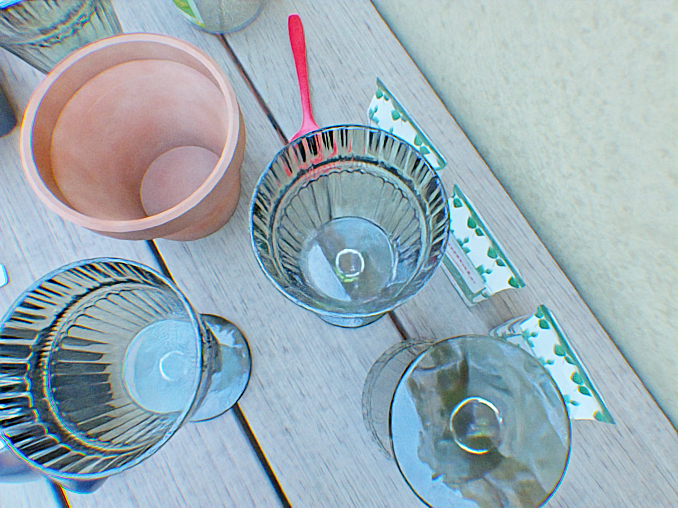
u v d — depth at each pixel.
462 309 0.360
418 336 0.356
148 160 0.376
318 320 0.359
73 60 0.291
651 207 0.260
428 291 0.364
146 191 0.375
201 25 0.404
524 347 0.296
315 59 0.410
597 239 0.319
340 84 0.404
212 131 0.353
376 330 0.357
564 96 0.276
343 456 0.337
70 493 0.333
